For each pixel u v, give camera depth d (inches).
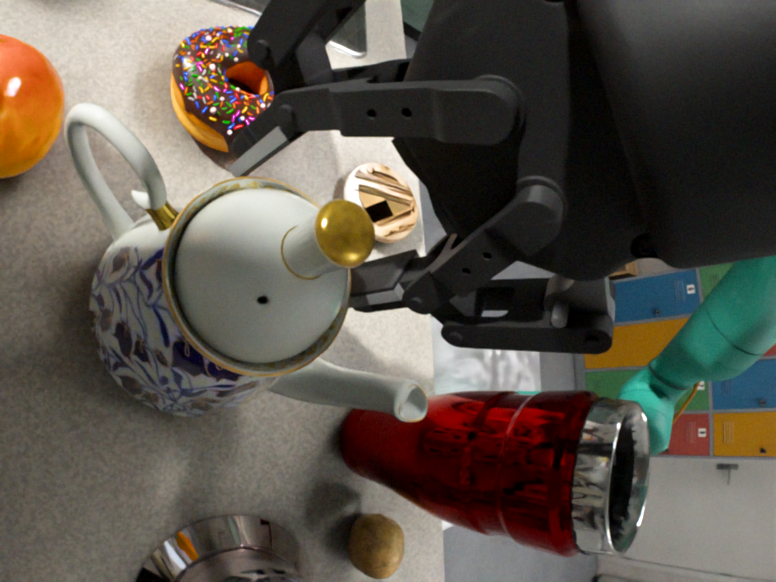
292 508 9.85
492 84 2.76
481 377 27.68
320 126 3.90
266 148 4.50
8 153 5.00
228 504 8.74
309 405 10.80
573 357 102.18
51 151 7.05
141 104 8.63
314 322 4.58
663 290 83.86
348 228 3.46
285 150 11.50
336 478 10.94
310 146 12.14
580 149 2.94
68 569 5.92
